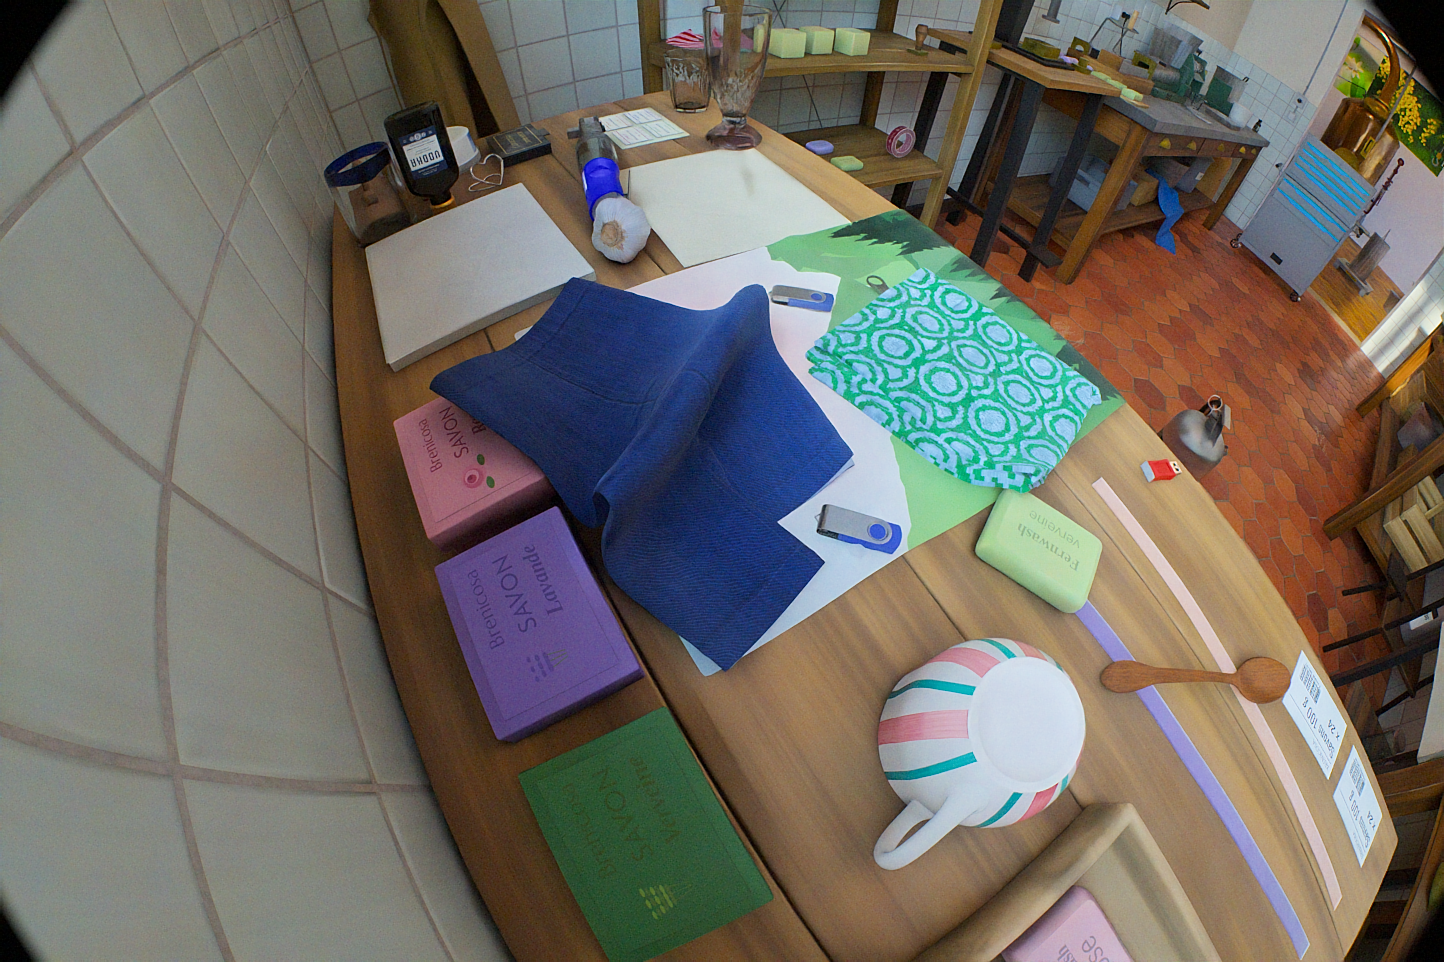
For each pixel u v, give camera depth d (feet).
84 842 0.175
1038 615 0.981
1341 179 4.782
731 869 0.648
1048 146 6.846
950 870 0.745
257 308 0.964
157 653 0.384
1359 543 4.216
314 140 1.959
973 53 3.344
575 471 1.034
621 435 1.138
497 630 0.817
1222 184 8.587
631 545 1.003
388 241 1.582
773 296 1.386
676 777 0.714
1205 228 8.238
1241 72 6.242
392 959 0.465
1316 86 4.676
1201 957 0.503
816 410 1.168
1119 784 0.796
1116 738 0.843
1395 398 5.424
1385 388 4.857
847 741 0.869
